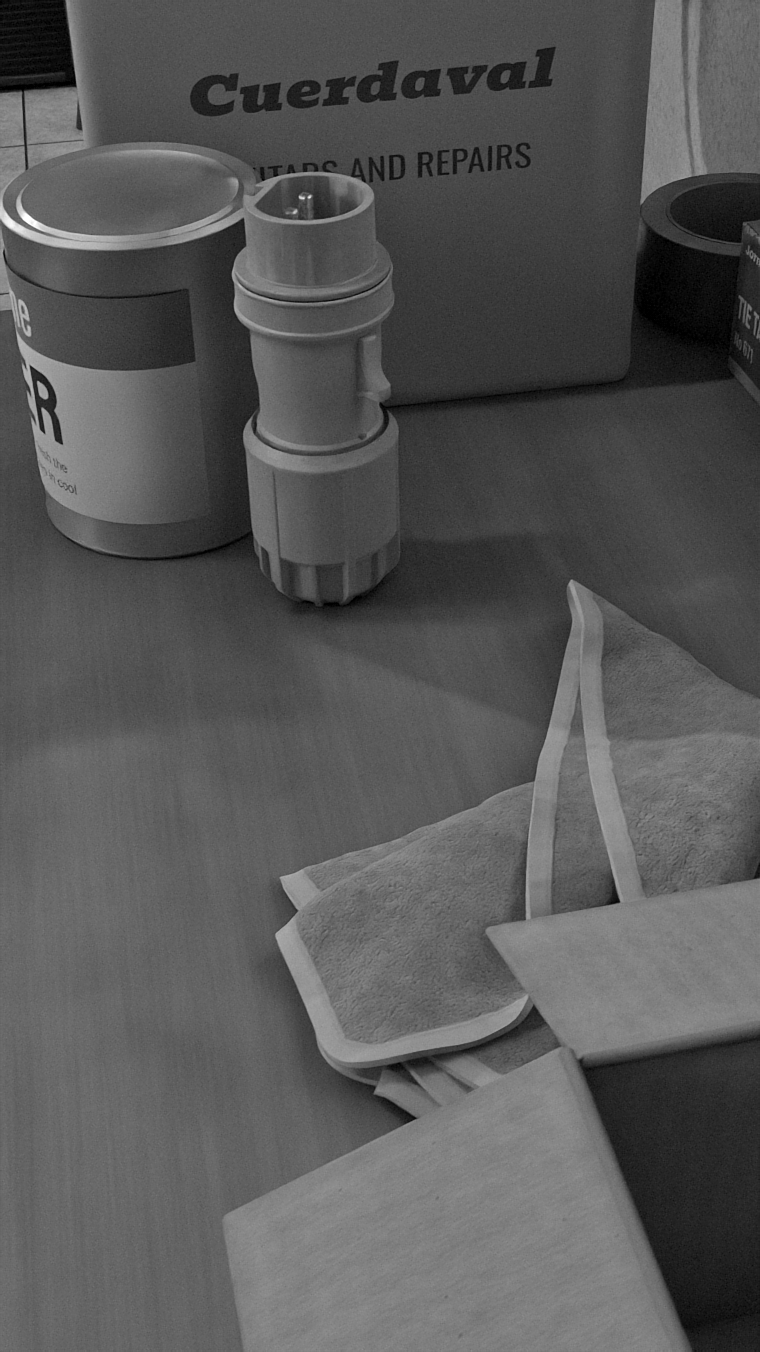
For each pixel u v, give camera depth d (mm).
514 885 535
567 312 803
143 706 644
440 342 801
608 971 403
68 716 640
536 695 643
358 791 604
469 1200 346
